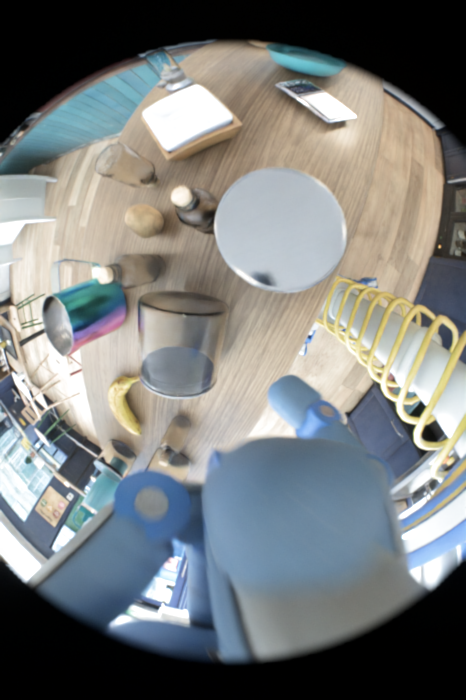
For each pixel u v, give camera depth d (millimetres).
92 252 228
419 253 840
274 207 110
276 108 99
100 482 398
